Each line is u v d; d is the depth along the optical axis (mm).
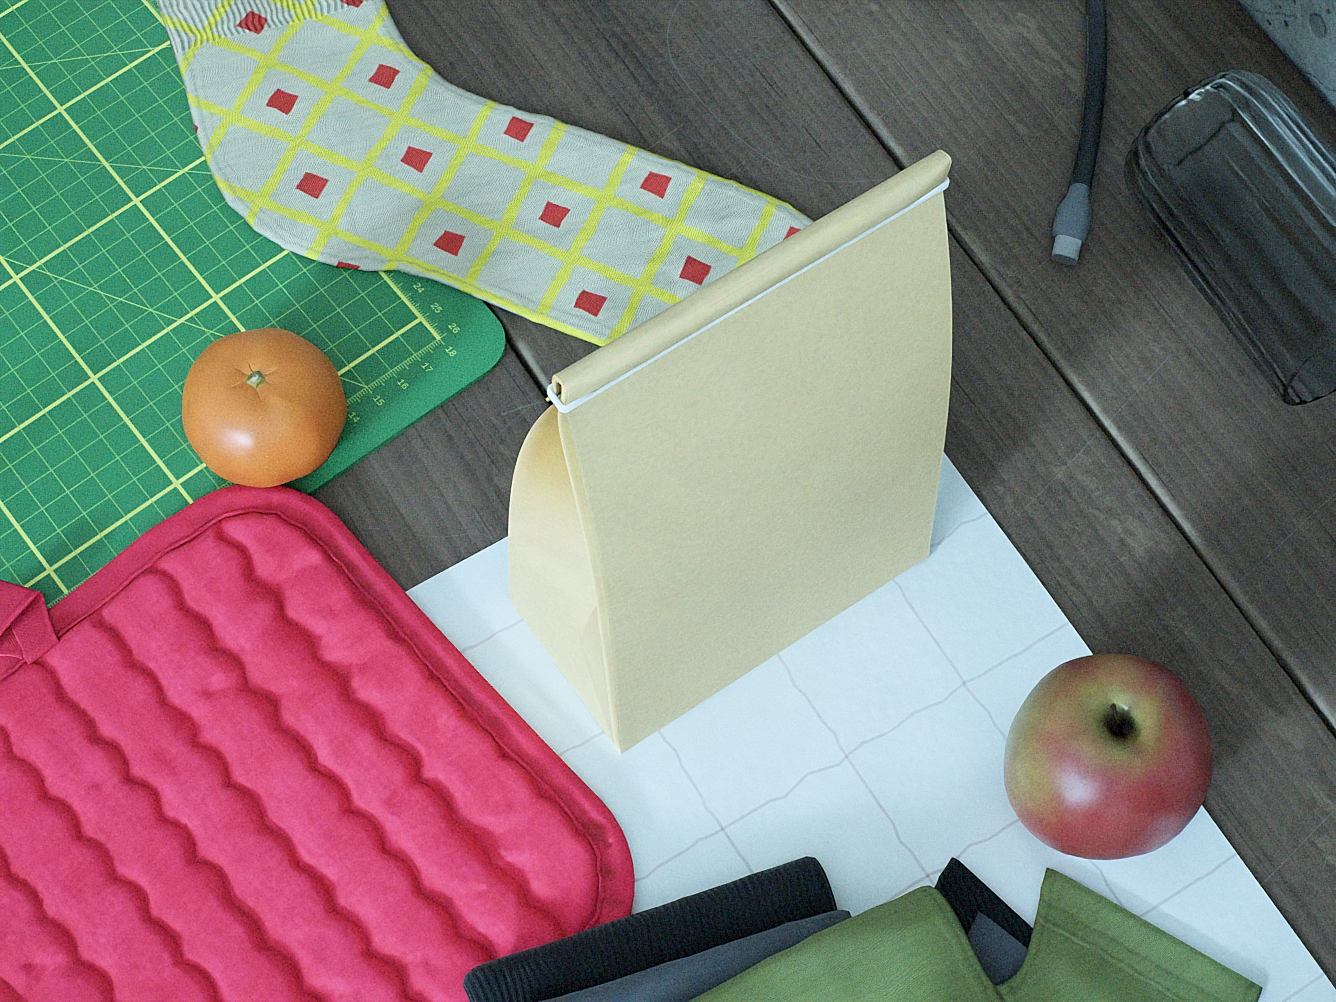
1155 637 766
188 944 705
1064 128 851
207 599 751
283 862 715
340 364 798
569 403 590
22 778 724
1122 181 842
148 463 781
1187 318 818
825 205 834
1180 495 789
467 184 831
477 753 732
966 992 694
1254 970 718
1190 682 760
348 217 821
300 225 819
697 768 742
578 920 712
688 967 689
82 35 855
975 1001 694
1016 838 735
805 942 689
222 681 741
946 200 836
